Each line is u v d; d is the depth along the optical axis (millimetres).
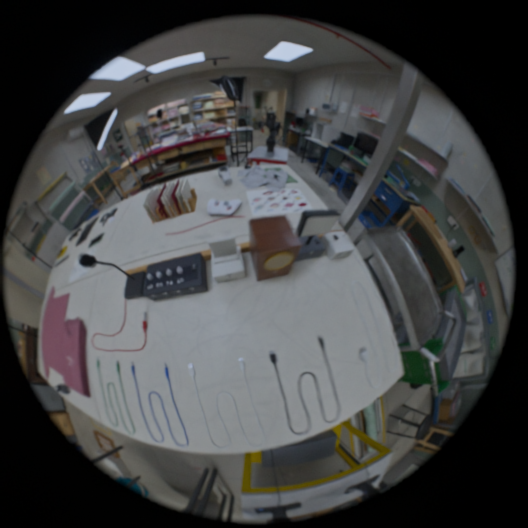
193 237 486
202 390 255
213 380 272
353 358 296
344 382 264
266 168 796
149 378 247
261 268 337
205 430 193
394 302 1126
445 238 727
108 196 2371
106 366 226
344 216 516
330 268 437
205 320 349
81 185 1293
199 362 293
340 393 249
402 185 1065
